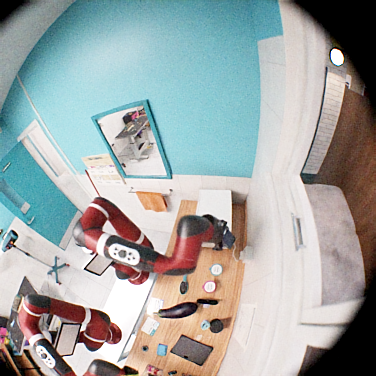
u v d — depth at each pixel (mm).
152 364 530
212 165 1024
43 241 2220
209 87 622
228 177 1055
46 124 1173
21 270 1660
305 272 224
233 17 280
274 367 106
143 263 422
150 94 754
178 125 870
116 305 912
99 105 893
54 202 2314
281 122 365
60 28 404
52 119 1099
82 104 911
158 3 305
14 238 1354
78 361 973
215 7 266
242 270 796
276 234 376
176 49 505
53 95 873
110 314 864
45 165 2129
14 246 1397
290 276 267
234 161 928
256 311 375
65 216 2551
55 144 1398
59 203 2422
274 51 239
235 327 535
